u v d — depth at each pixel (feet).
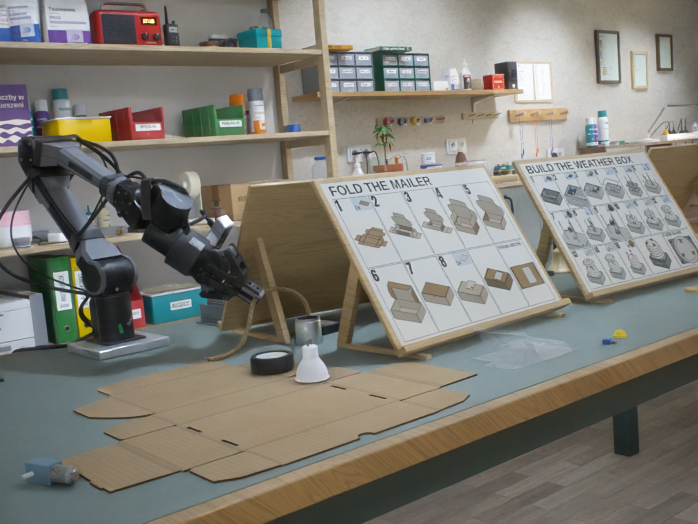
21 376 4.684
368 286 4.349
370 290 4.342
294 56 11.863
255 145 12.684
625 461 9.256
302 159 13.259
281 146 12.936
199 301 11.136
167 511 2.593
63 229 5.259
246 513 2.651
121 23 10.513
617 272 5.592
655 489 8.447
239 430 3.321
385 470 3.014
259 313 5.456
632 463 9.181
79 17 10.213
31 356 5.232
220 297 4.925
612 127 18.446
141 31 10.679
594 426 10.494
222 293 4.921
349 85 13.116
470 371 3.967
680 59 20.076
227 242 12.441
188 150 11.985
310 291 5.605
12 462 3.194
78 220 5.255
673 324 4.602
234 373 4.285
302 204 5.103
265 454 3.013
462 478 3.506
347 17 13.717
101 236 5.258
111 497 2.749
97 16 10.353
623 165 6.258
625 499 8.271
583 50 17.692
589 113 17.904
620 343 4.269
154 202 4.737
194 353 4.908
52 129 10.026
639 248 5.839
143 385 4.194
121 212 4.886
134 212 4.827
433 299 4.561
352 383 3.891
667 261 5.916
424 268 4.650
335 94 12.790
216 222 4.959
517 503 8.392
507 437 3.677
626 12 18.615
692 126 19.536
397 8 14.389
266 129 12.796
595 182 5.984
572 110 17.533
